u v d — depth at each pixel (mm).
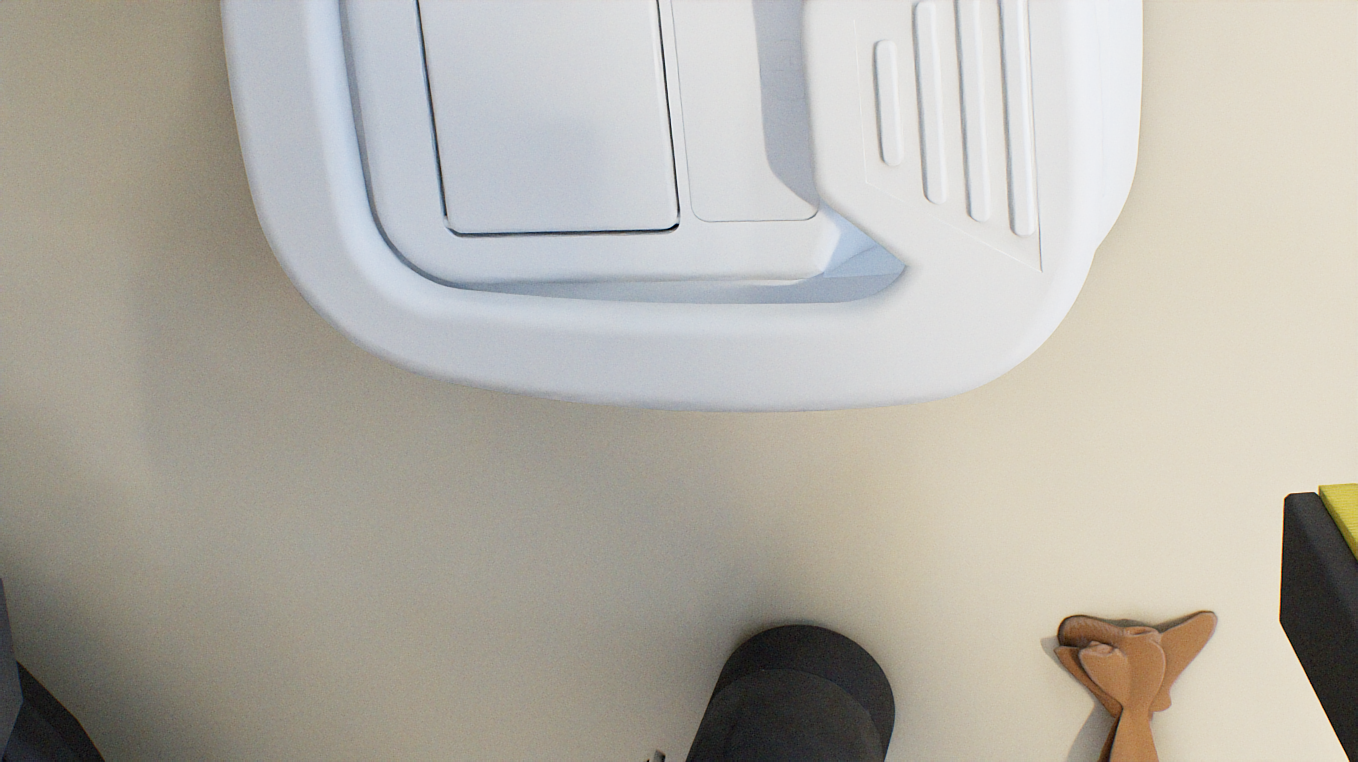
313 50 249
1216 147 269
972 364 239
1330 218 269
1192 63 266
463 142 252
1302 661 149
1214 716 293
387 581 308
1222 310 275
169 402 305
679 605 302
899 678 299
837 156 236
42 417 309
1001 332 237
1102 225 261
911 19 229
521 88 249
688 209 250
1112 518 287
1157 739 296
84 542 315
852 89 233
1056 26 225
